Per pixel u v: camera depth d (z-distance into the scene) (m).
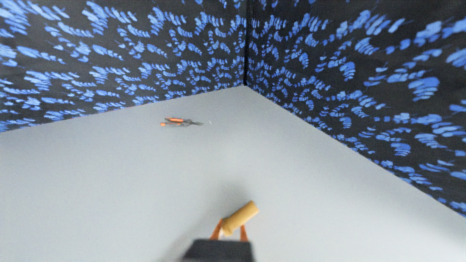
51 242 0.192
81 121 0.420
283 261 0.185
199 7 0.326
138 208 0.231
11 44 0.243
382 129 0.271
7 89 0.295
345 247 0.199
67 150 0.326
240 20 0.402
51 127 0.392
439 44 0.162
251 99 0.592
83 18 0.256
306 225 0.220
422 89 0.194
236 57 0.526
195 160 0.316
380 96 0.242
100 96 0.409
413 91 0.203
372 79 0.238
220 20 0.375
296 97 0.434
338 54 0.261
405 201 0.257
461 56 0.155
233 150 0.346
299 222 0.223
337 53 0.261
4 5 0.207
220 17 0.368
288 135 0.403
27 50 0.259
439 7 0.149
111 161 0.305
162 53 0.381
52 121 0.408
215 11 0.350
